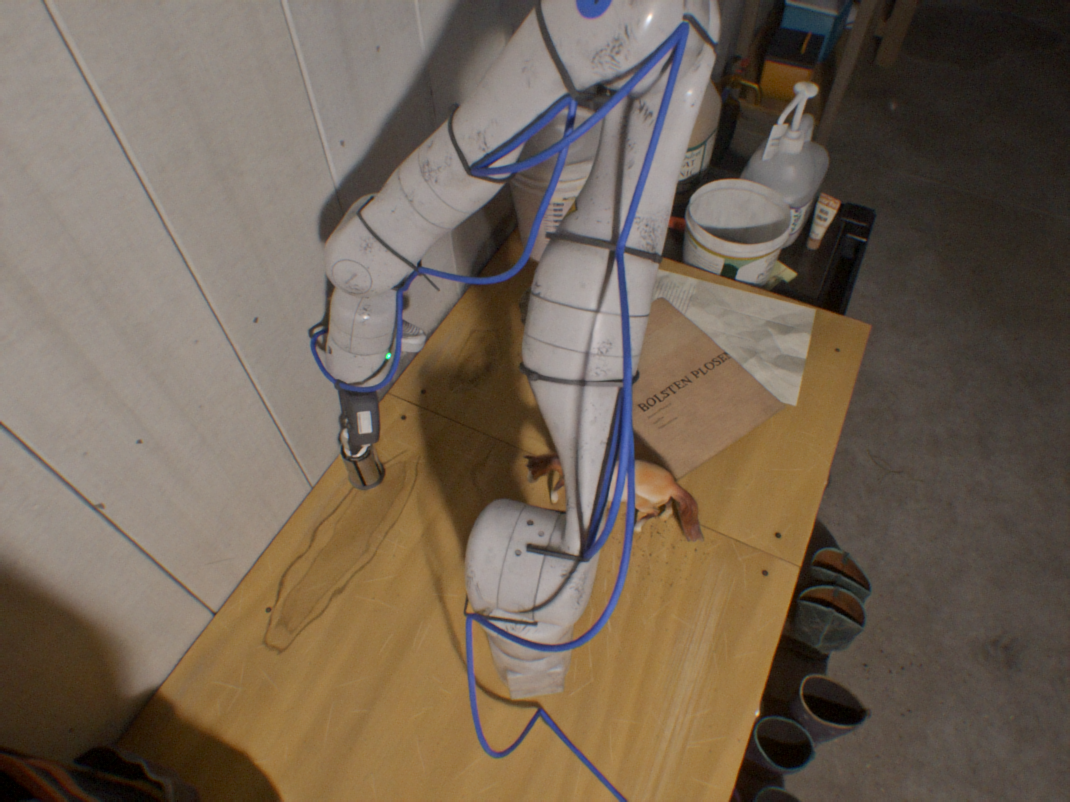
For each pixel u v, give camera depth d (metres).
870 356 2.239
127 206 0.553
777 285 1.275
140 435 0.652
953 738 1.573
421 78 0.851
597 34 0.435
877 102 3.107
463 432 1.015
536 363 0.515
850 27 2.923
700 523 0.926
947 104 3.098
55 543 0.606
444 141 0.541
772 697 1.566
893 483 1.965
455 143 0.531
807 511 0.935
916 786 1.517
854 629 1.463
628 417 0.407
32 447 0.554
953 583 1.790
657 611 0.857
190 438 0.714
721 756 0.761
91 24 0.475
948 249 2.534
